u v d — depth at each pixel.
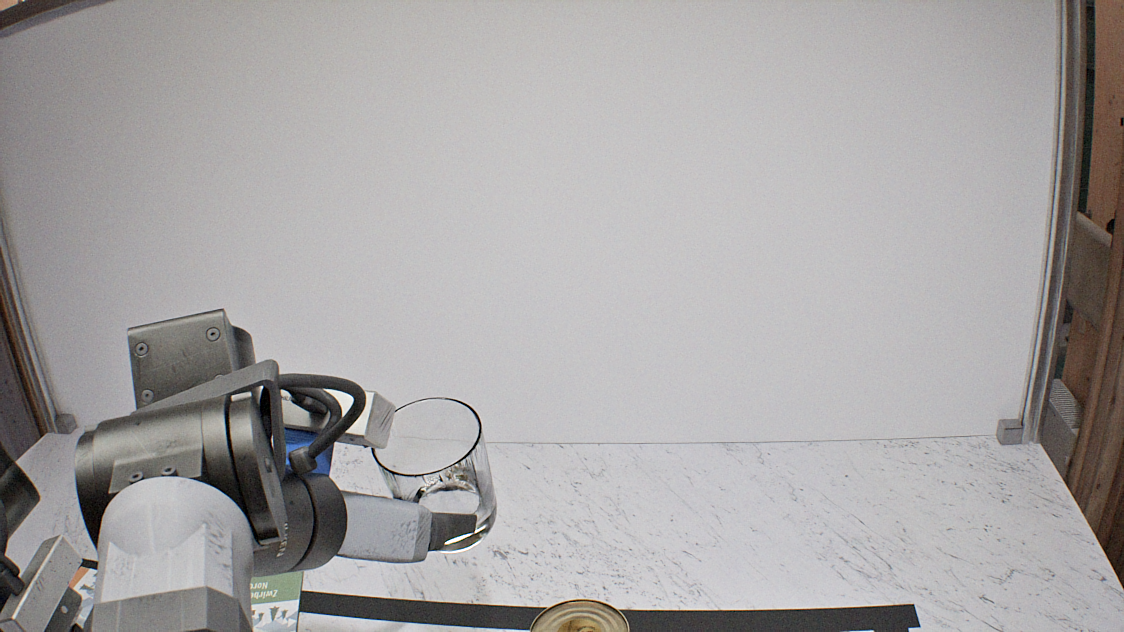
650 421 1.108
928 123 0.904
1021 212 0.928
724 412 1.088
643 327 1.055
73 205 1.094
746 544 0.904
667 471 1.055
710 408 1.088
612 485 1.036
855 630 0.759
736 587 0.840
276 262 1.086
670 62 0.919
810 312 1.017
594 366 1.086
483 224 1.027
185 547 0.231
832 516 0.934
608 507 0.993
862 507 0.943
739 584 0.844
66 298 1.162
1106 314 1.541
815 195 0.958
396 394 1.143
